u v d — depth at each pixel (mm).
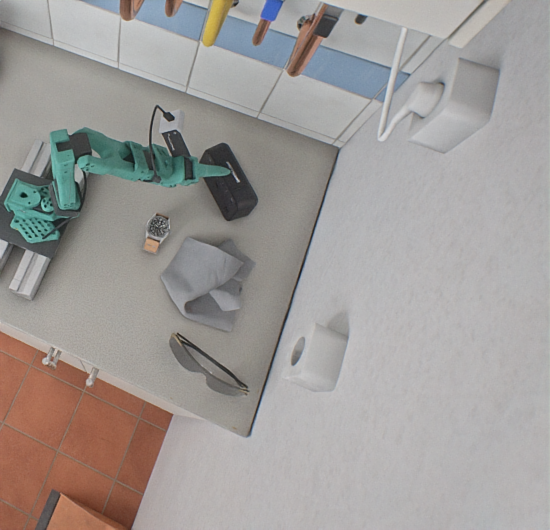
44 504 1544
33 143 975
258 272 869
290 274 866
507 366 328
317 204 910
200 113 987
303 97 874
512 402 312
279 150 952
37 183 893
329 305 681
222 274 836
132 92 1010
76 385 1666
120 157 695
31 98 1013
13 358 1704
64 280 876
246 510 670
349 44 735
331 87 825
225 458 862
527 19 482
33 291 844
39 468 1580
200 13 806
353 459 464
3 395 1662
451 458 344
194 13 811
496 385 331
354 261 658
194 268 853
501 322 350
